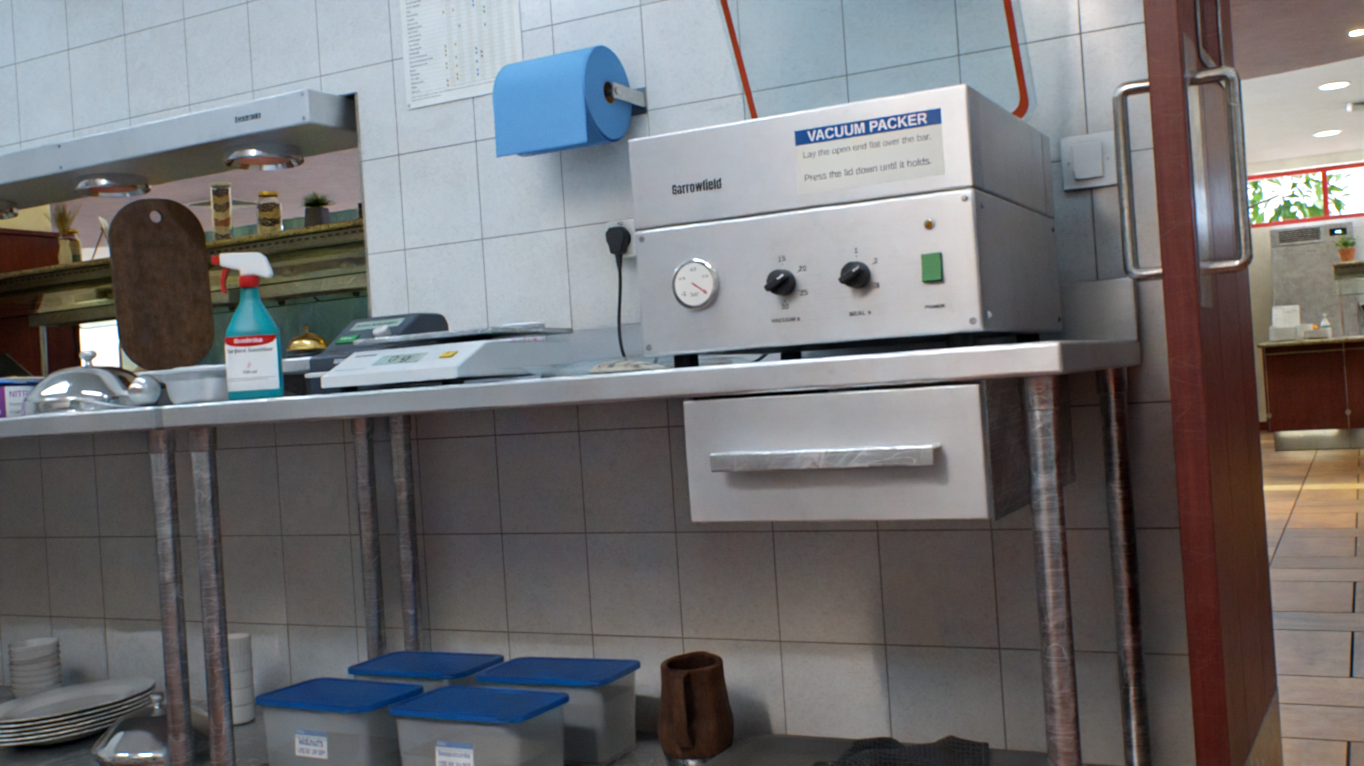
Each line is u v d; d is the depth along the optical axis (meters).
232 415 2.154
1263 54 7.704
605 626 2.562
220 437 3.027
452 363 2.063
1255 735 1.808
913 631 2.275
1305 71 9.238
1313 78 9.502
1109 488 2.051
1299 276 12.703
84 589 3.254
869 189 1.704
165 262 3.023
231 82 2.984
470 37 2.672
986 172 1.701
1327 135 12.177
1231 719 1.619
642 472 2.515
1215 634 1.594
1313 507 6.997
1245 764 1.697
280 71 2.915
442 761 2.108
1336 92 10.096
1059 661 1.578
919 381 1.619
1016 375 1.564
